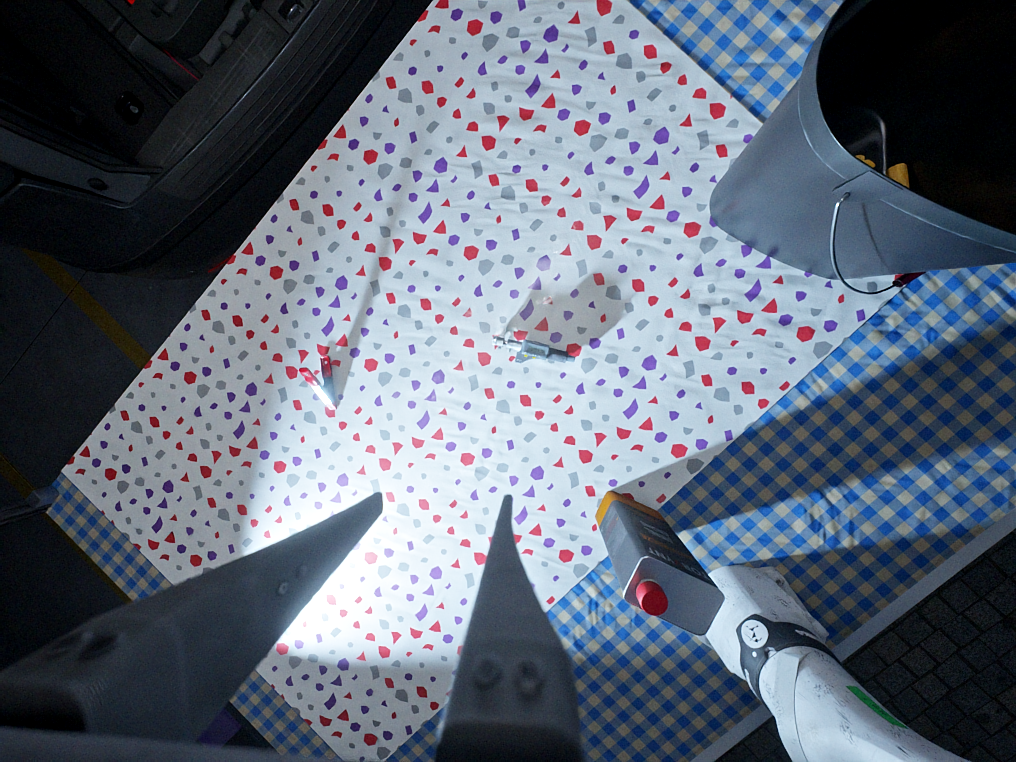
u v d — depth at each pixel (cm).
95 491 67.4
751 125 51.9
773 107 51.5
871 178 29.4
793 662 40.6
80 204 71.9
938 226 30.5
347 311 60.0
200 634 6.2
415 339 59.1
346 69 80.3
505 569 7.3
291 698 65.9
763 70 51.4
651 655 58.5
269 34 71.9
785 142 34.8
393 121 57.2
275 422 62.7
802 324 52.9
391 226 58.3
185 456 65.0
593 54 53.5
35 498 65.8
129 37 78.7
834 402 53.2
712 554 56.5
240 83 73.2
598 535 58.0
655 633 58.2
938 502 52.6
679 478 56.1
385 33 81.1
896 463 52.9
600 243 55.1
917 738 31.5
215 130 74.0
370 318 59.7
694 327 54.4
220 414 63.7
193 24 78.8
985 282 50.2
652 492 56.7
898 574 53.8
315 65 75.6
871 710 34.5
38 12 78.3
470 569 60.7
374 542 62.2
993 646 125.9
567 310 56.3
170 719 5.7
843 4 28.4
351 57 78.8
